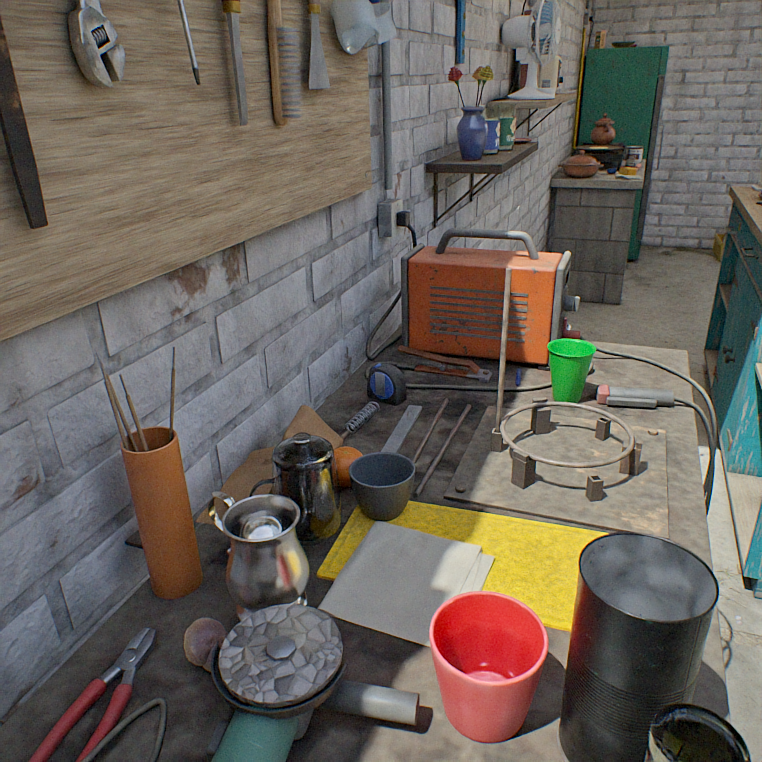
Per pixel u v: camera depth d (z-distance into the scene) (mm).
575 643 529
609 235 4183
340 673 603
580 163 4060
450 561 806
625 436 1076
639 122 4860
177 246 783
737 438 2281
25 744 607
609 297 4339
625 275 4959
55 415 670
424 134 1670
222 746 542
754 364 2163
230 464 996
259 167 930
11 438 622
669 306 4279
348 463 951
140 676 674
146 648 690
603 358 1389
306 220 1127
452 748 592
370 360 1415
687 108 5242
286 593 701
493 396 1239
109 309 720
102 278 678
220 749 541
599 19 5208
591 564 552
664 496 922
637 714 502
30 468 648
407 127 1555
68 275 636
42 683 697
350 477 870
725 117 5175
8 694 658
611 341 3751
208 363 908
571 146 5084
